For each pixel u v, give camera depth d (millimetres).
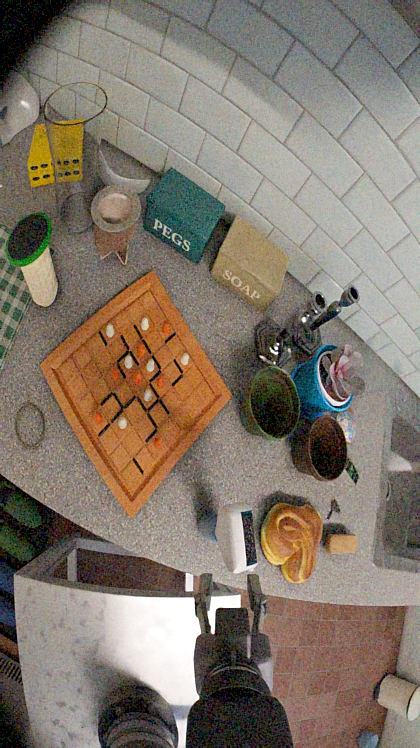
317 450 624
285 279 681
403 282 608
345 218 524
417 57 248
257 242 545
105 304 407
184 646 511
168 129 416
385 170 418
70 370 340
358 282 651
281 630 1382
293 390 523
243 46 288
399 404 869
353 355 560
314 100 350
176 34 264
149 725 338
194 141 438
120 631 436
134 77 318
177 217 441
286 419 527
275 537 478
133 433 391
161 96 358
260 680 121
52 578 396
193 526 437
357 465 706
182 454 435
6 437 264
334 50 277
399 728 1547
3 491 686
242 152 451
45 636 324
